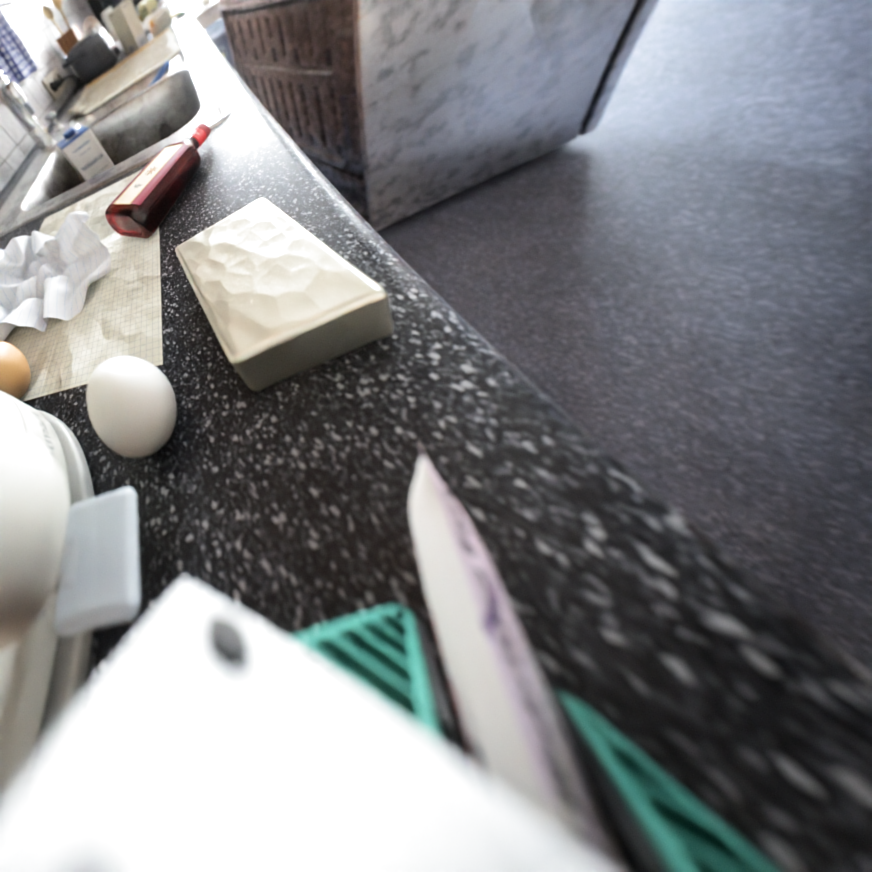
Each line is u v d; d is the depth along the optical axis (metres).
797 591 0.613
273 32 1.104
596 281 0.895
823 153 0.924
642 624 0.096
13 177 0.824
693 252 0.874
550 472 0.112
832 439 0.678
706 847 0.068
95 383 0.145
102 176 0.493
